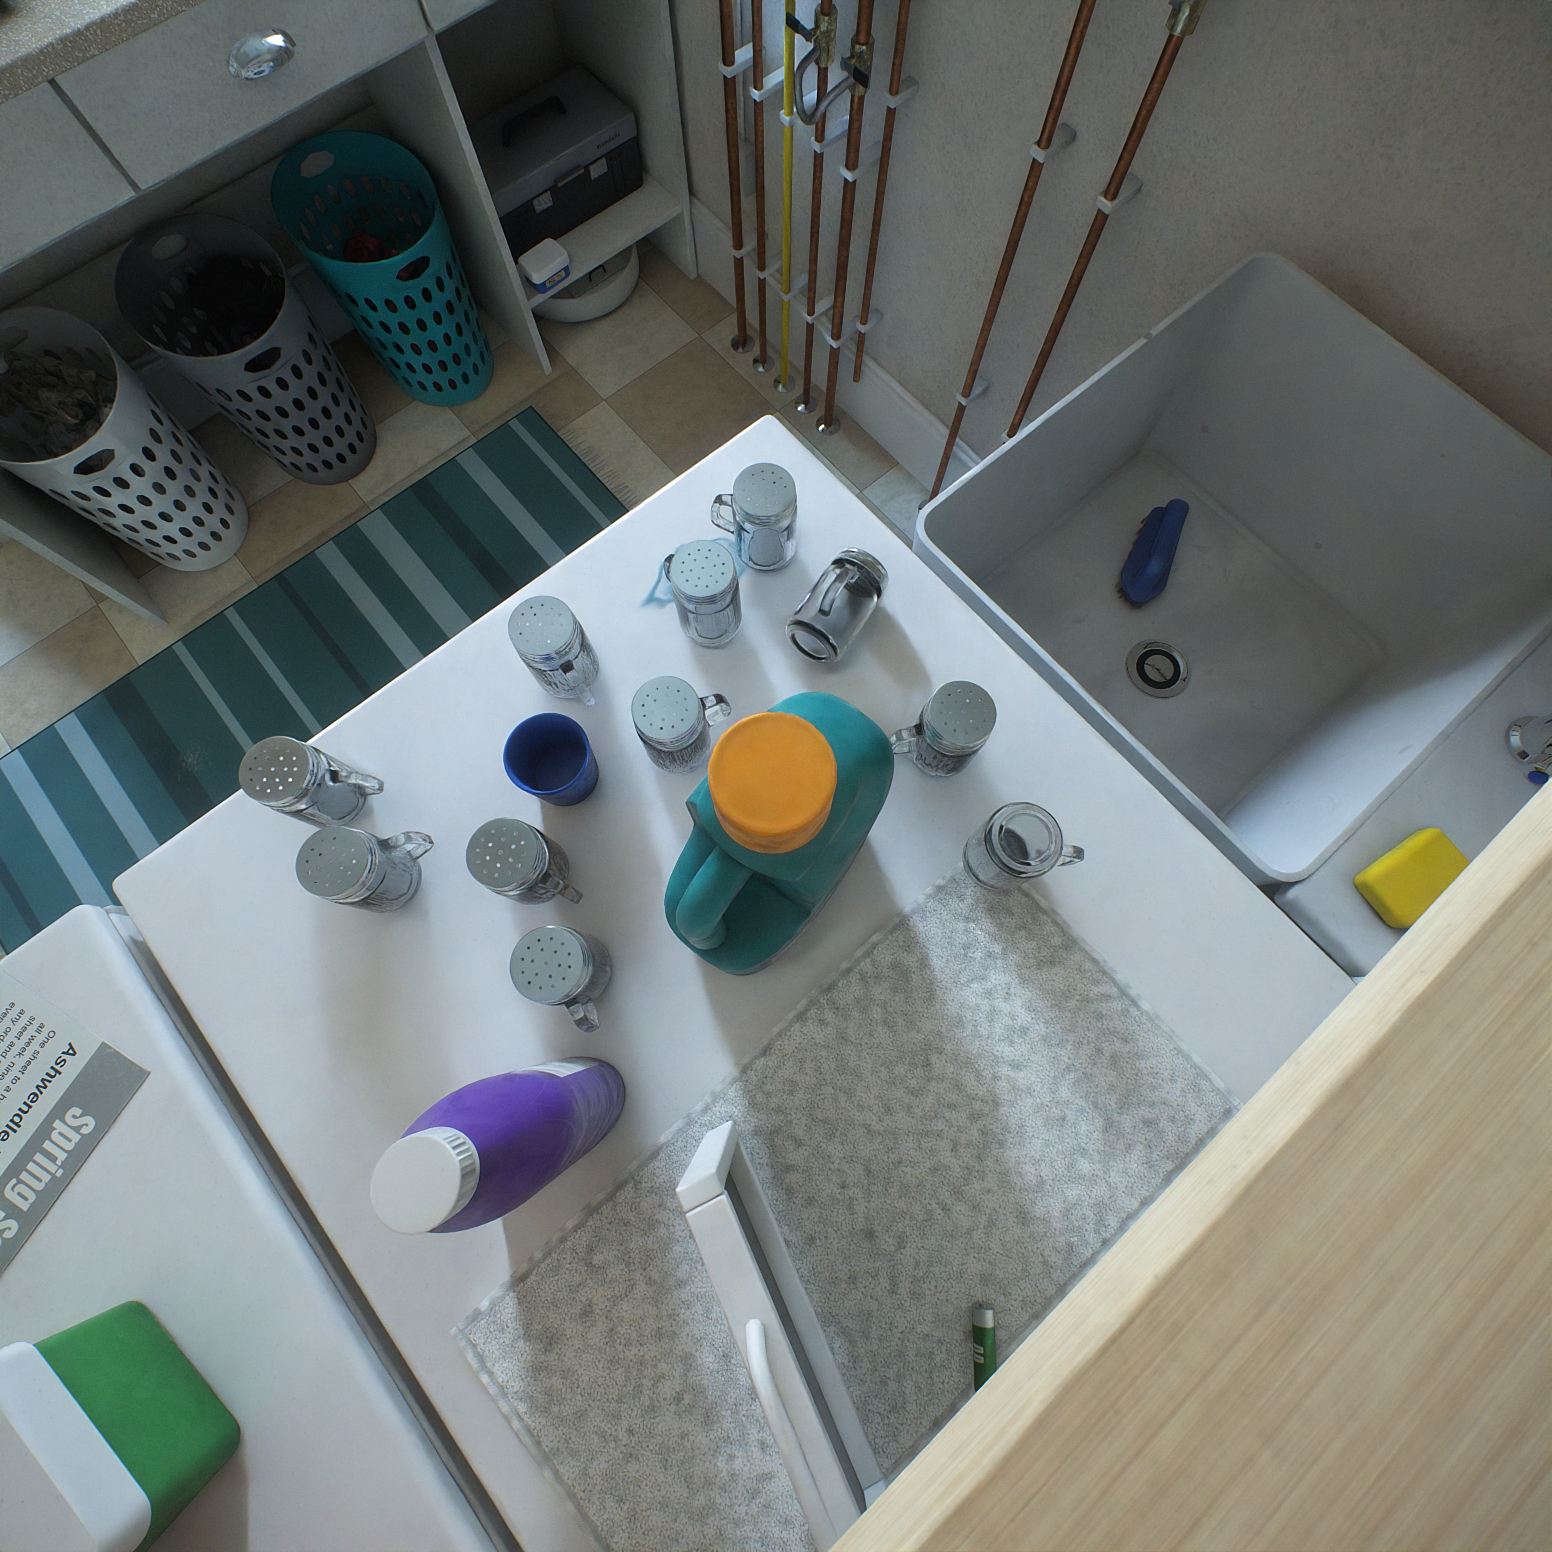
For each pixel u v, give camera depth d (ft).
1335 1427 0.537
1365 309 3.061
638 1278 1.764
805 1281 1.762
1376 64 2.587
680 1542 1.631
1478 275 2.729
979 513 3.054
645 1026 1.925
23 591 5.859
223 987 1.953
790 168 4.697
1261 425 3.455
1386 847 2.374
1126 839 2.050
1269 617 3.708
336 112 5.388
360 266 4.972
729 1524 1.639
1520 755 2.432
